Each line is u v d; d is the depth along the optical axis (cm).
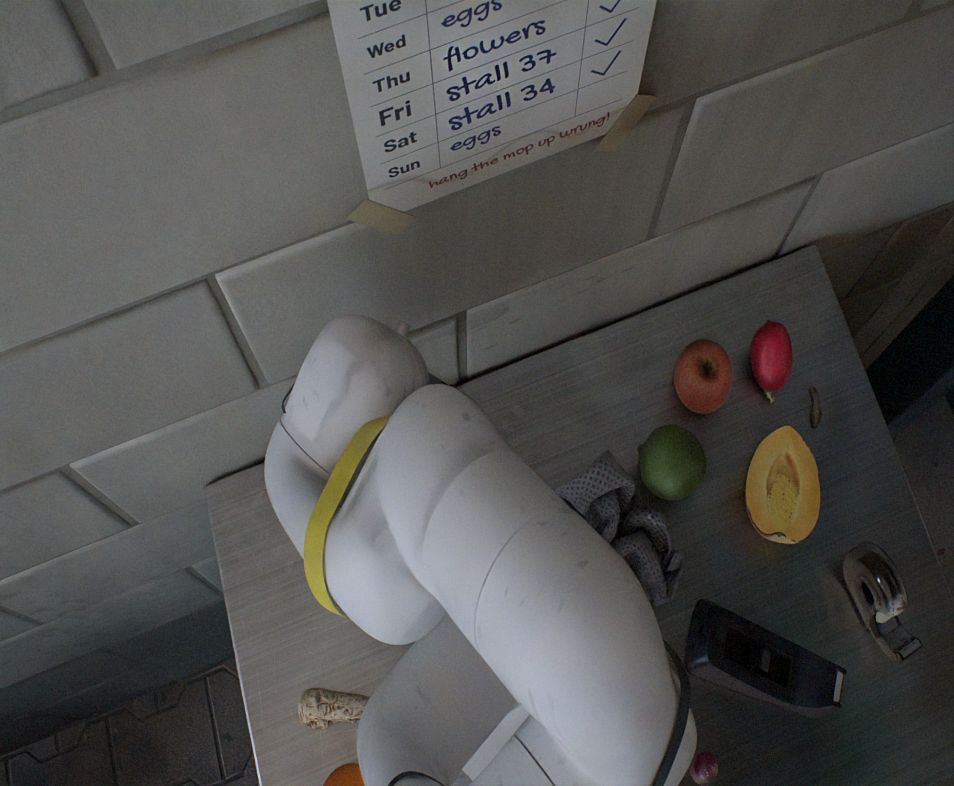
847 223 107.7
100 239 59.3
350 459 55.5
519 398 101.7
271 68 52.6
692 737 49.6
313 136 58.9
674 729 47.9
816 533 97.9
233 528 97.3
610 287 97.2
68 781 170.9
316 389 57.7
